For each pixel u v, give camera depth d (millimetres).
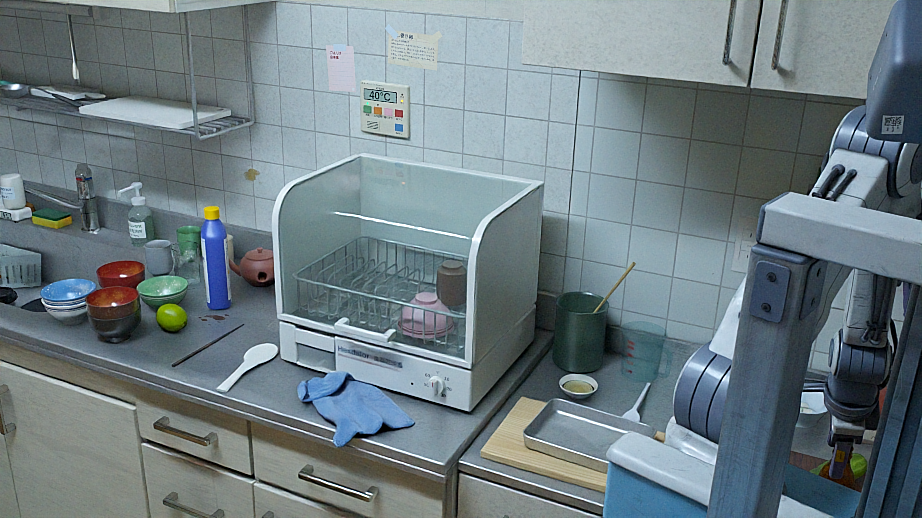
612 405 1716
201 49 2168
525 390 1760
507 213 1604
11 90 2229
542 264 1946
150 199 2420
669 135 1728
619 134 1772
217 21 2118
